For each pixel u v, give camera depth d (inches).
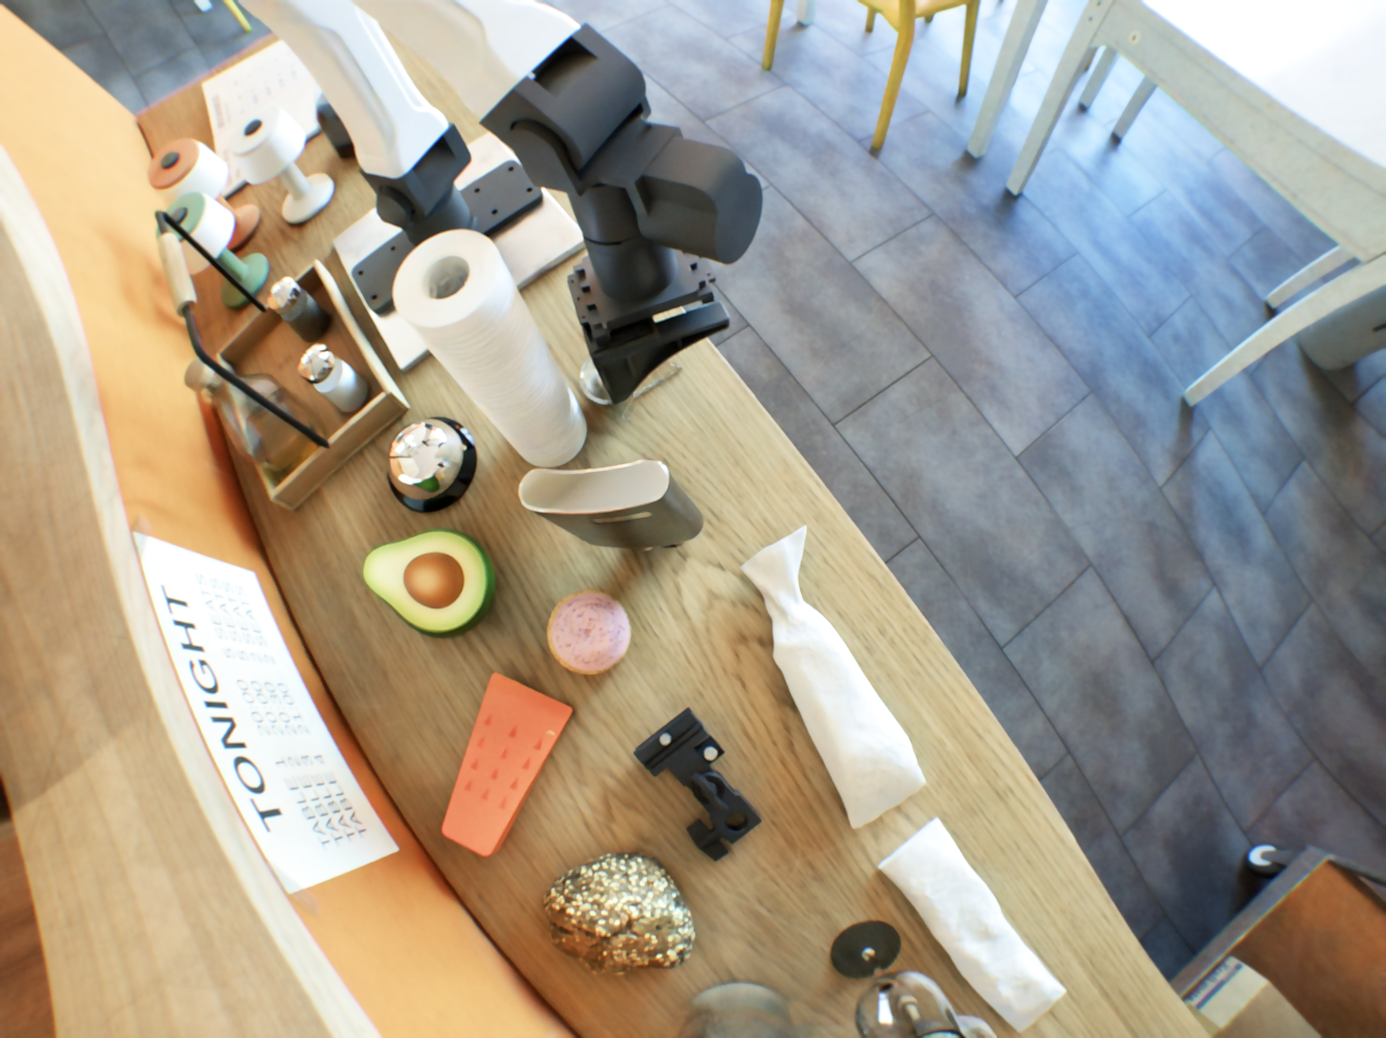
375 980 12.68
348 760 19.88
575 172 14.19
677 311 23.93
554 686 21.21
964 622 55.63
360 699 21.30
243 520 22.47
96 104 26.64
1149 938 46.99
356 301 24.83
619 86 13.26
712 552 21.96
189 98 29.79
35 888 10.79
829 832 19.81
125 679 11.81
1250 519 55.95
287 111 27.98
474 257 13.69
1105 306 61.90
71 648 12.03
